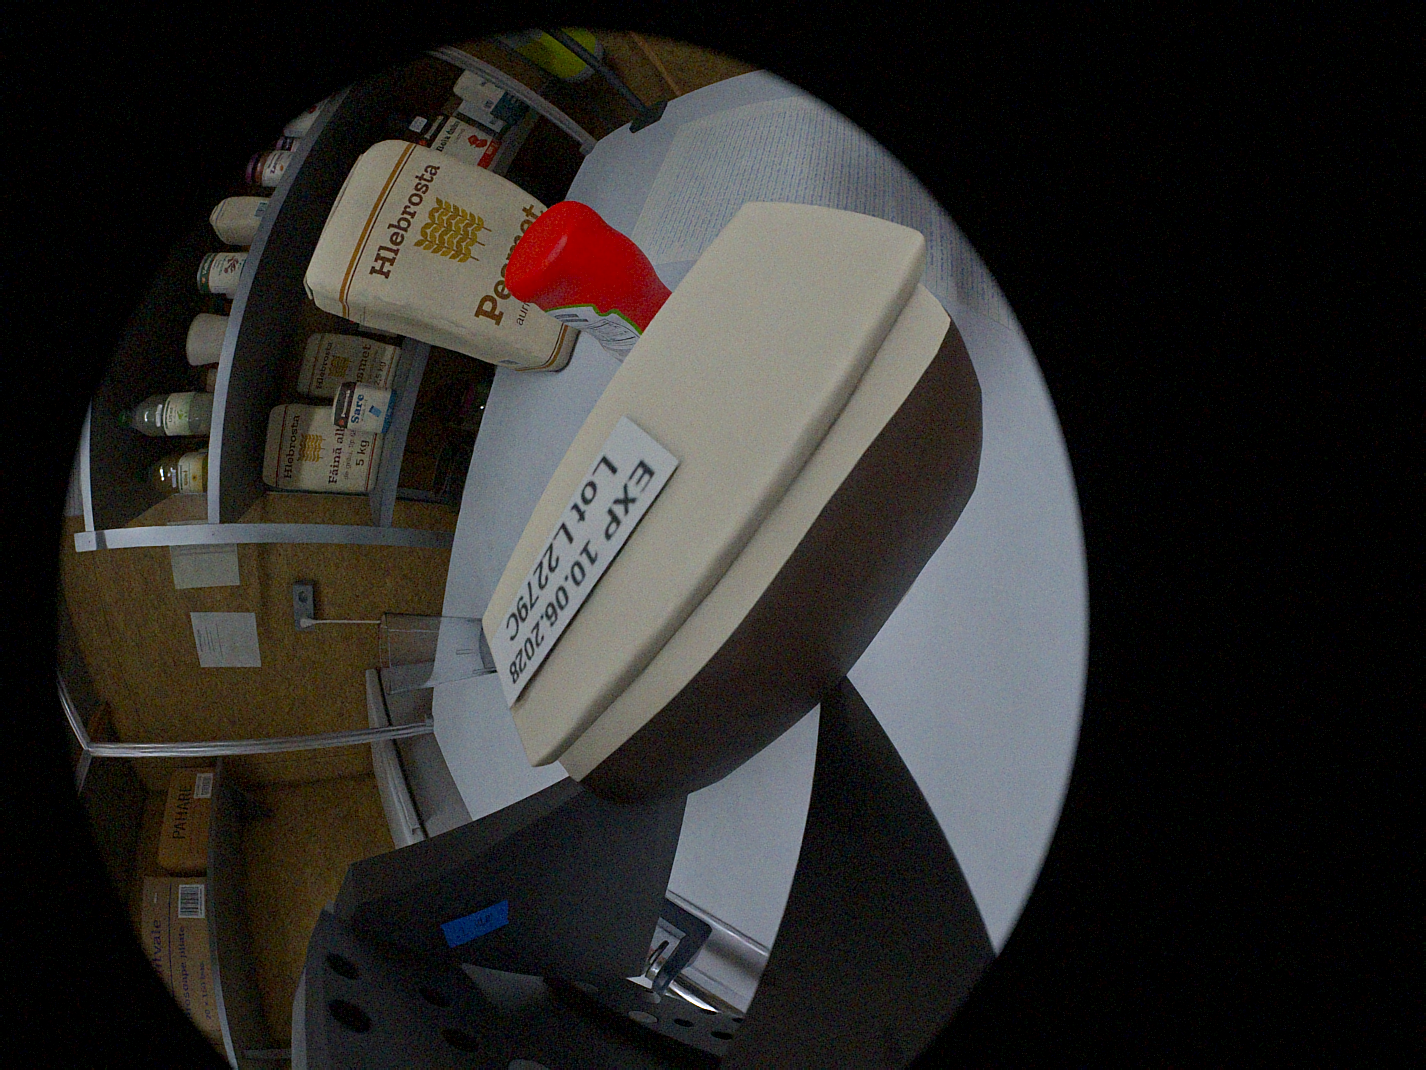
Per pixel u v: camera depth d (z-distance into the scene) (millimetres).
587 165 248
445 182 117
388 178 90
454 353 829
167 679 489
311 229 251
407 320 200
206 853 407
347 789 1215
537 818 52
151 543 206
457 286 187
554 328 260
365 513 906
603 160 221
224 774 672
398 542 608
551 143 372
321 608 922
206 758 674
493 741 438
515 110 193
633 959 55
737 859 174
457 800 824
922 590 94
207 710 654
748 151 87
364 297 150
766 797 165
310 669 967
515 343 250
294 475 499
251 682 789
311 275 113
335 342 499
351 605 1003
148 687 418
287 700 929
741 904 165
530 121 216
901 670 104
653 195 180
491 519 427
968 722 67
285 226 160
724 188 123
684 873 207
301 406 446
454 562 534
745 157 93
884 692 112
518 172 495
